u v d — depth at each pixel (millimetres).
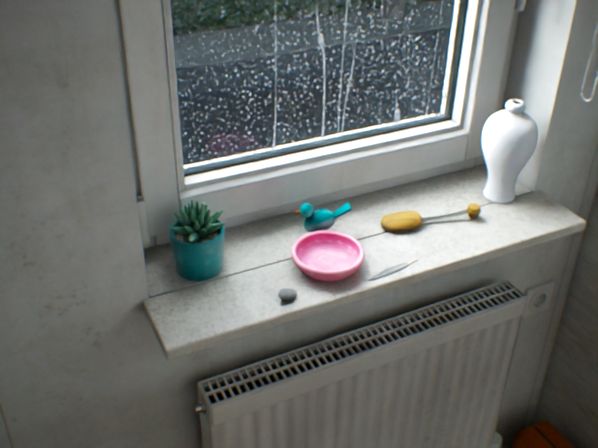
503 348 1518
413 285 1431
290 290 1148
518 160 1342
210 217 1176
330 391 1320
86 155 982
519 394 1833
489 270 1520
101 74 936
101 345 1152
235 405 1220
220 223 1164
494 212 1385
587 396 1716
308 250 1250
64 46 897
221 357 1287
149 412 1273
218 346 1271
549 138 1399
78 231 1033
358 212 1374
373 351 1323
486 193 1424
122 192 1035
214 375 1302
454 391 1509
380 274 1209
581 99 1386
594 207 1562
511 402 1834
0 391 1108
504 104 1481
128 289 1123
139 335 1178
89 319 1117
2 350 1073
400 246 1282
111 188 1023
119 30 1050
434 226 1339
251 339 1299
